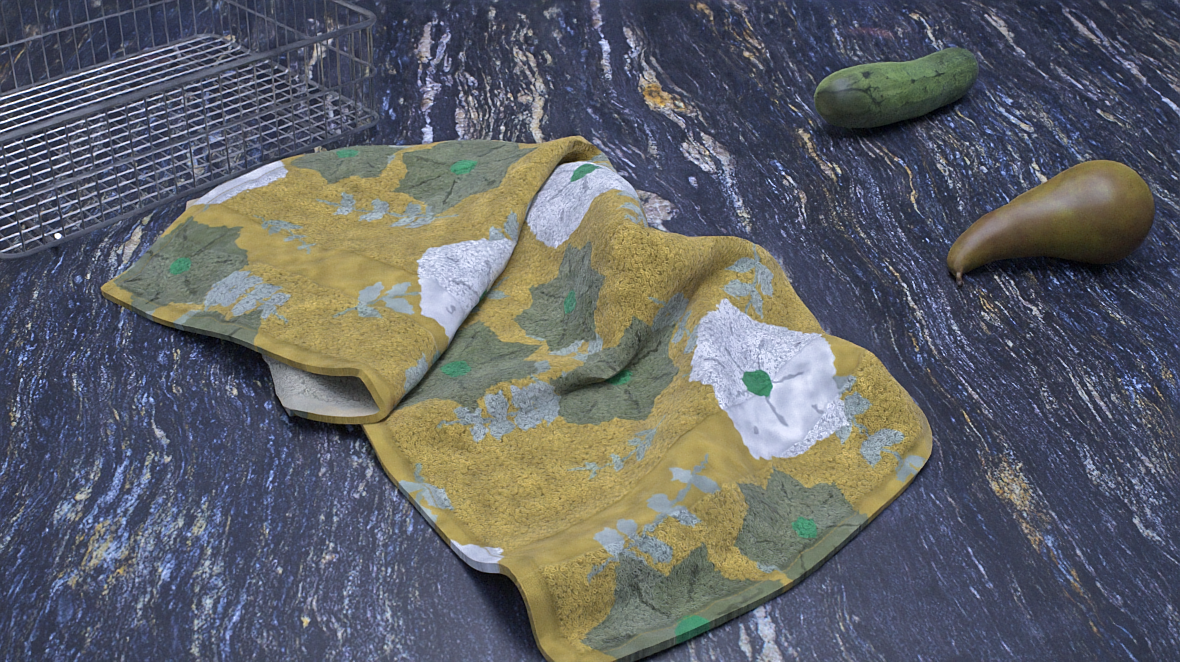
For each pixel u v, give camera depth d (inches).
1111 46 42.09
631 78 37.13
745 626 19.52
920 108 34.95
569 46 38.98
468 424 22.71
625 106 35.44
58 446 22.13
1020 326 27.06
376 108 34.53
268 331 24.04
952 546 21.23
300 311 24.48
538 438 22.83
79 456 21.95
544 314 26.12
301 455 22.33
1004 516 21.92
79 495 21.11
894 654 19.16
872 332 26.56
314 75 36.23
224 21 39.52
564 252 26.71
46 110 32.74
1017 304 27.81
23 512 20.68
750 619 19.65
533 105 35.18
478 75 36.75
